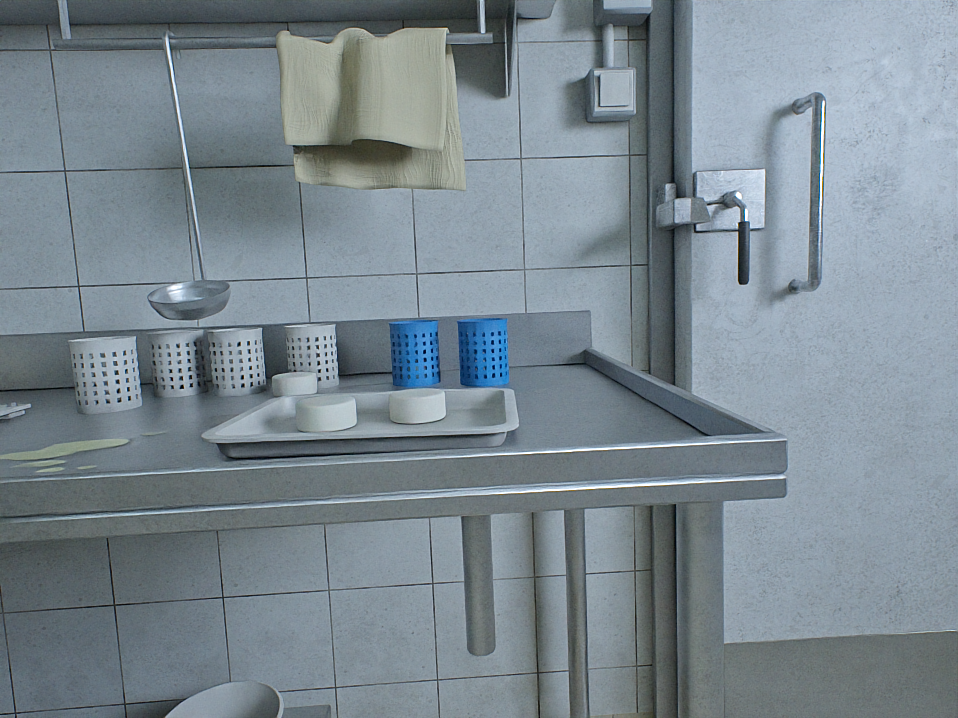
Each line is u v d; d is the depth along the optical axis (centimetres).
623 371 86.5
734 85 100.5
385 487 44.9
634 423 64.6
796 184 102.8
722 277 103.9
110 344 82.7
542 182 110.2
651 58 106.5
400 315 111.5
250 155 107.0
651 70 106.7
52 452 62.0
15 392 105.7
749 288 104.3
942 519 110.9
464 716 120.8
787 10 99.6
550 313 111.1
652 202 109.2
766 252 103.8
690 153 101.5
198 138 106.3
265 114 106.4
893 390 107.7
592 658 120.9
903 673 113.6
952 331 107.1
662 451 45.7
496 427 54.6
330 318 110.9
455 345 110.8
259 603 116.0
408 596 117.5
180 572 114.6
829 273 104.8
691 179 101.9
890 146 102.9
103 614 114.7
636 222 111.9
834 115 101.9
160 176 106.6
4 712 115.7
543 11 104.0
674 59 105.4
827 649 112.3
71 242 107.1
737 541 109.3
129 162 106.1
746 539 109.3
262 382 95.5
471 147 108.9
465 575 61.0
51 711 116.2
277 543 114.9
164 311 83.5
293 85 82.1
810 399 107.1
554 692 121.2
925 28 101.1
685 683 52.3
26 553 112.7
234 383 92.2
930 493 110.2
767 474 46.6
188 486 44.1
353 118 83.3
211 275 108.9
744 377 106.0
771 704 112.9
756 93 100.8
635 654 121.2
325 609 116.9
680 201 96.5
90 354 87.4
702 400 60.5
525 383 93.3
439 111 87.2
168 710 117.4
